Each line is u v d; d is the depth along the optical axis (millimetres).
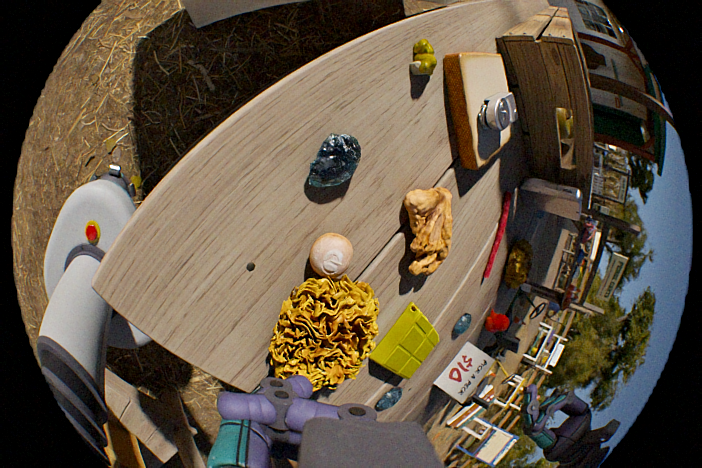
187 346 132
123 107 478
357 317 163
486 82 228
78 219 312
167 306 121
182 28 498
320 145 157
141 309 110
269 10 645
